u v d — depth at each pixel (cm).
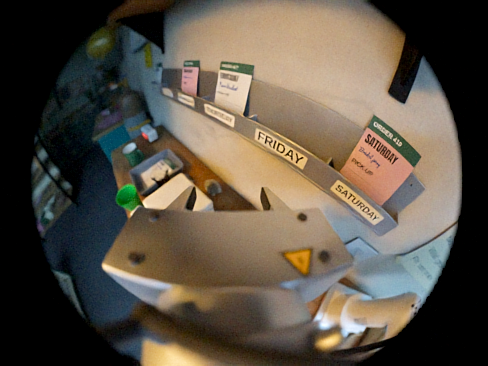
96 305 44.9
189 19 19.9
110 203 125.5
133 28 18.6
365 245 23.0
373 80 10.3
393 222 13.9
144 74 62.3
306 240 6.1
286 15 11.1
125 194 37.6
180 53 30.8
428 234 9.7
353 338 16.9
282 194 36.3
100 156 173.8
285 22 12.2
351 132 16.5
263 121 27.2
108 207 121.5
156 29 25.4
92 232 95.2
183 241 5.6
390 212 16.1
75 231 84.6
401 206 14.0
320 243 5.9
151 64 47.1
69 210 96.5
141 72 65.0
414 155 10.0
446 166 5.4
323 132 19.9
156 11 18.1
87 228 95.2
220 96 29.8
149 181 50.1
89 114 137.3
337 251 5.4
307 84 17.5
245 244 5.8
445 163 5.5
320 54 13.0
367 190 17.6
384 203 16.7
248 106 27.5
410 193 12.1
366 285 27.8
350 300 22.3
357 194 17.6
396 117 10.4
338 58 11.8
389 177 14.2
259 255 5.4
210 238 6.0
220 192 52.5
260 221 7.2
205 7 15.5
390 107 10.4
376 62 8.4
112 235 102.8
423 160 9.0
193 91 35.3
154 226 6.0
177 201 11.0
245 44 18.9
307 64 15.3
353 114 15.2
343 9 5.7
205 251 5.3
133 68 76.8
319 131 20.3
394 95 8.8
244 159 39.6
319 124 19.7
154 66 47.0
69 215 92.3
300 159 22.5
